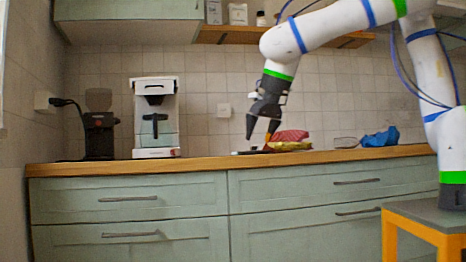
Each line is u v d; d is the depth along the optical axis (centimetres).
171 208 105.4
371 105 189.5
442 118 82.8
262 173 112.0
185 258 105.3
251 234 110.1
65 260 97.9
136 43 164.8
